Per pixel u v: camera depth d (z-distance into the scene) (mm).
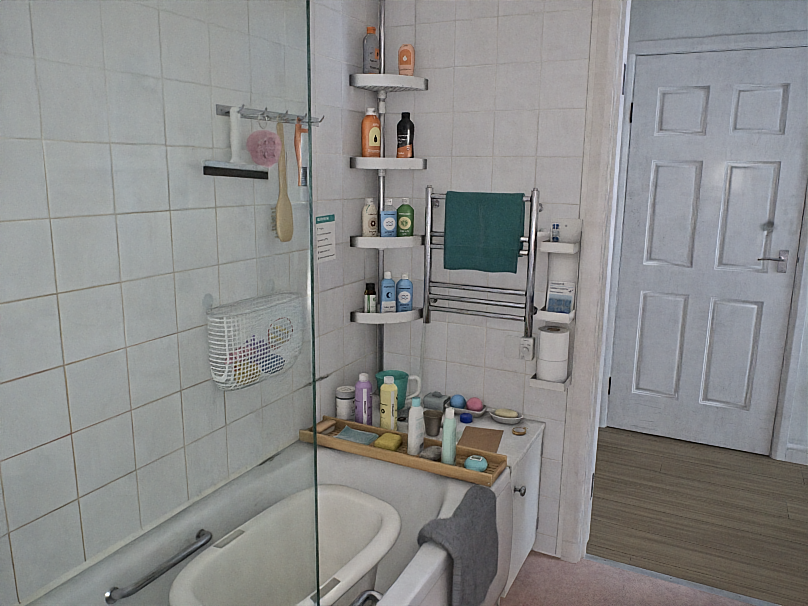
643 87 3153
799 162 2906
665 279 3265
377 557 1531
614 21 1926
